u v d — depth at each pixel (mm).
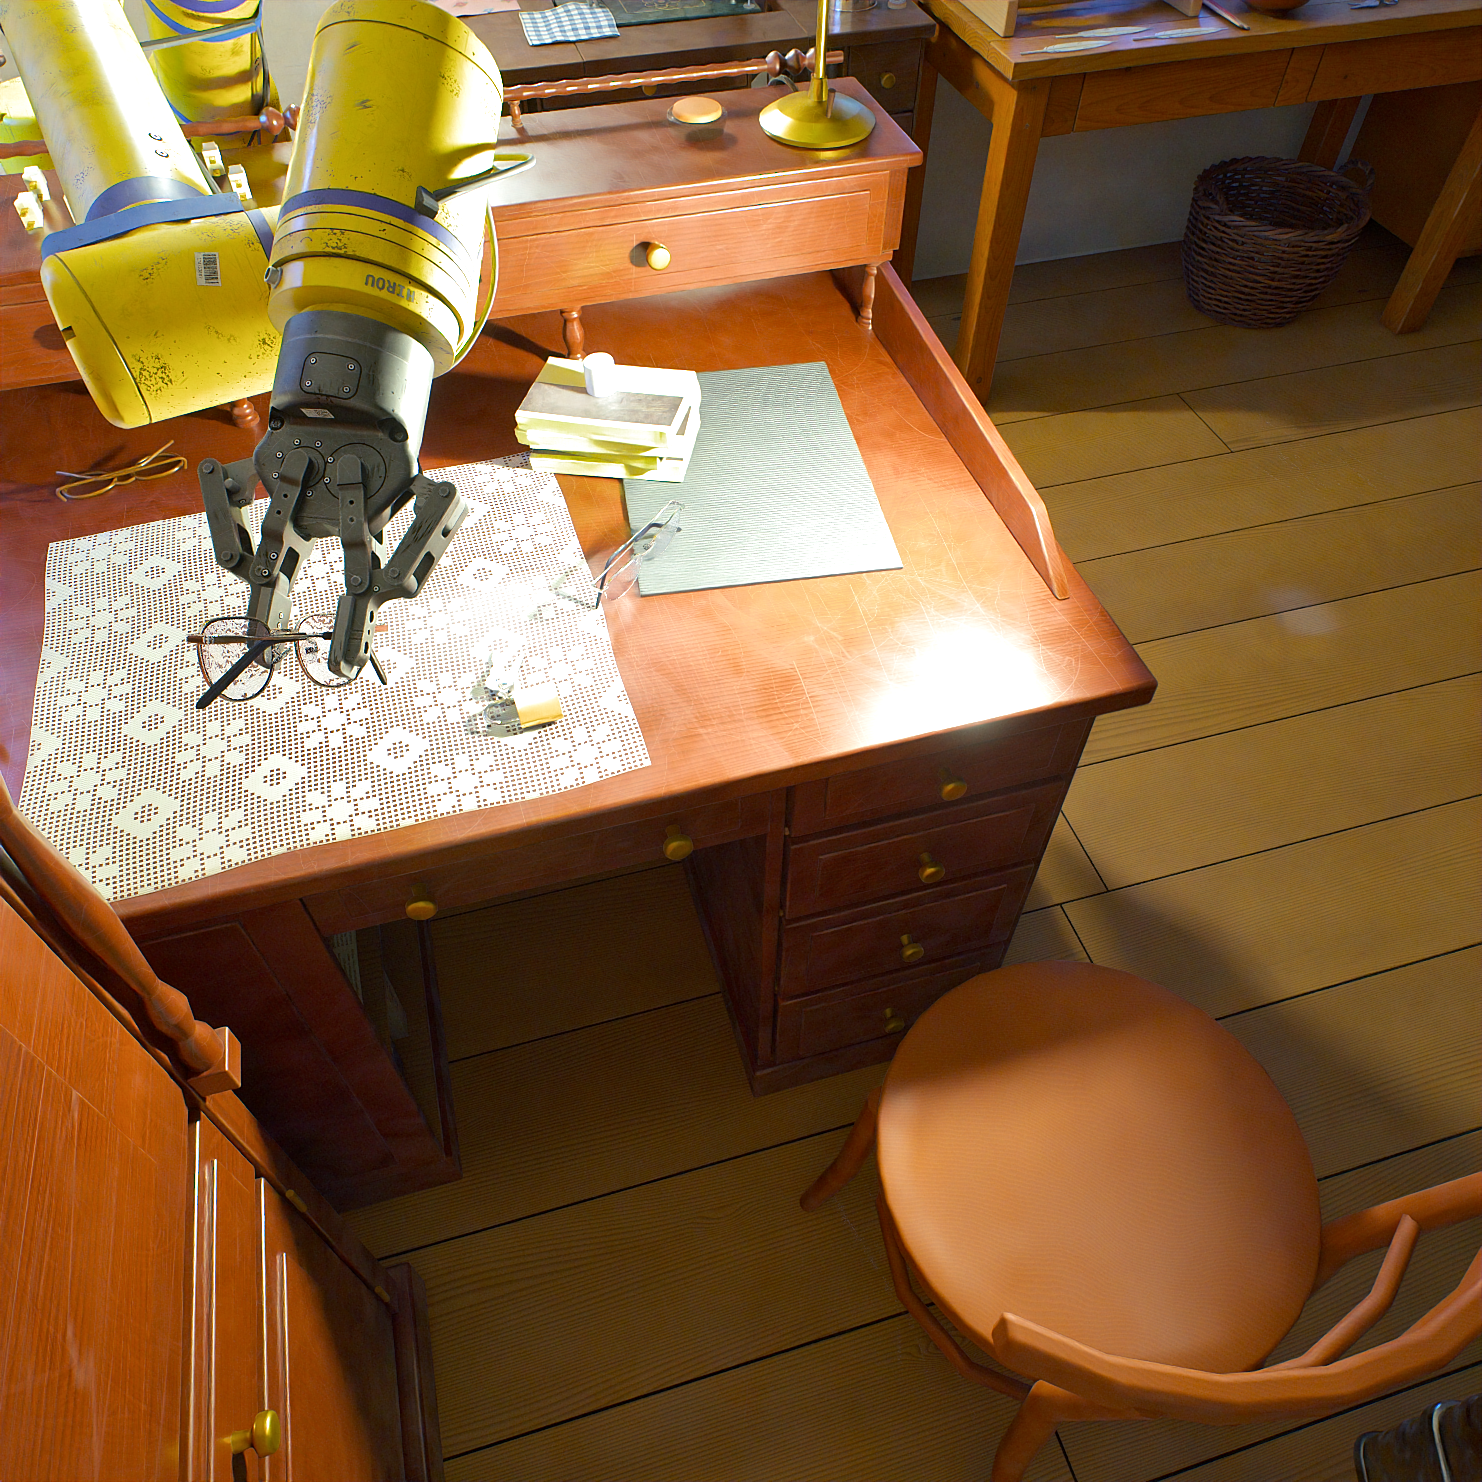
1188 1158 1026
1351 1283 1380
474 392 1284
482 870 958
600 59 1929
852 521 1129
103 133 705
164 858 874
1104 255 3027
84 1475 539
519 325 1376
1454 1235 1416
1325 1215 1431
